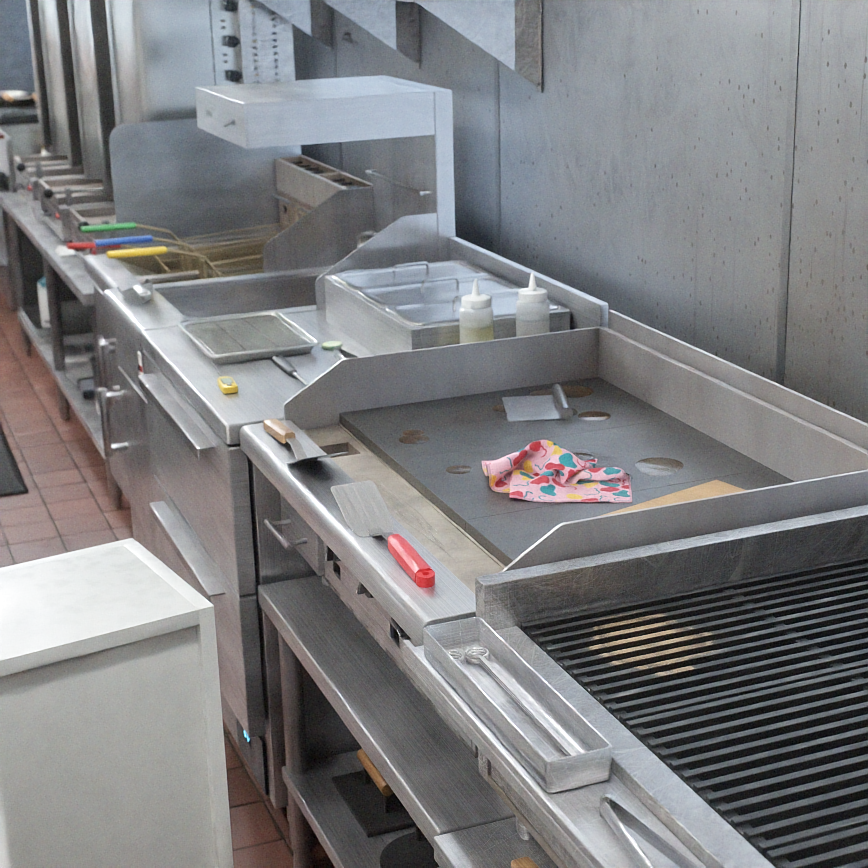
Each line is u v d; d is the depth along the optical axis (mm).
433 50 4041
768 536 2090
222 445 2876
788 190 2638
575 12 3275
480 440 2698
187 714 2476
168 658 2432
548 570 1984
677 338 3063
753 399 2547
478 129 3838
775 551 2102
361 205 4110
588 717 1746
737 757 1666
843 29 2442
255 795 3342
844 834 1505
